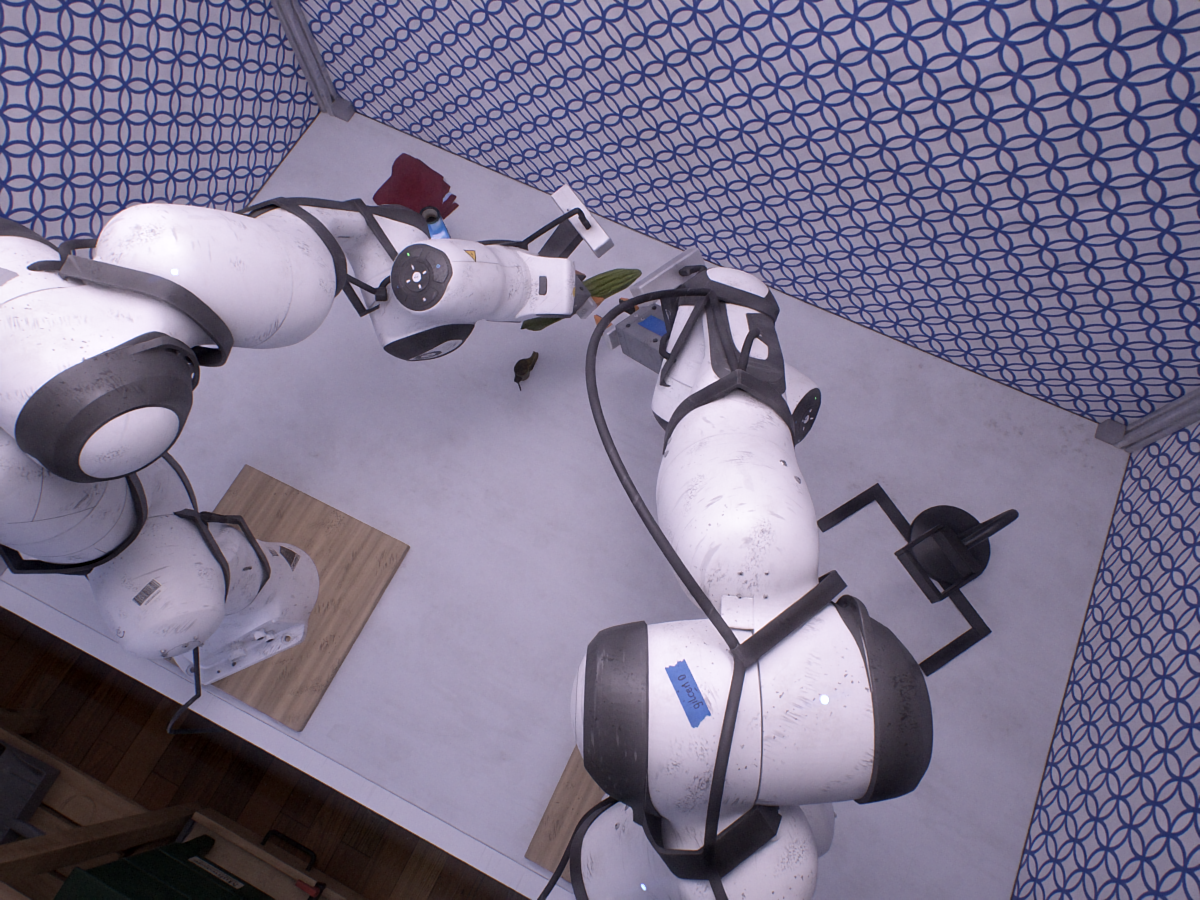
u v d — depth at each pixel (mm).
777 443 546
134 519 690
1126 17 717
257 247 599
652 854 562
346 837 1822
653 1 930
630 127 1139
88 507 625
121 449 516
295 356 1273
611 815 705
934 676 1117
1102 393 1185
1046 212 941
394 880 1793
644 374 1271
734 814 455
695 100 1036
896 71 866
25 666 1940
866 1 812
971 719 1098
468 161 1409
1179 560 1002
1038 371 1207
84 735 1889
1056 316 1086
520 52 1108
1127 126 805
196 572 778
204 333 587
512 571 1159
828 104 945
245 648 1089
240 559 909
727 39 930
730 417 558
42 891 1599
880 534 1187
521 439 1230
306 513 1168
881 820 1053
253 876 1688
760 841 446
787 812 473
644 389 1262
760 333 643
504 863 1031
